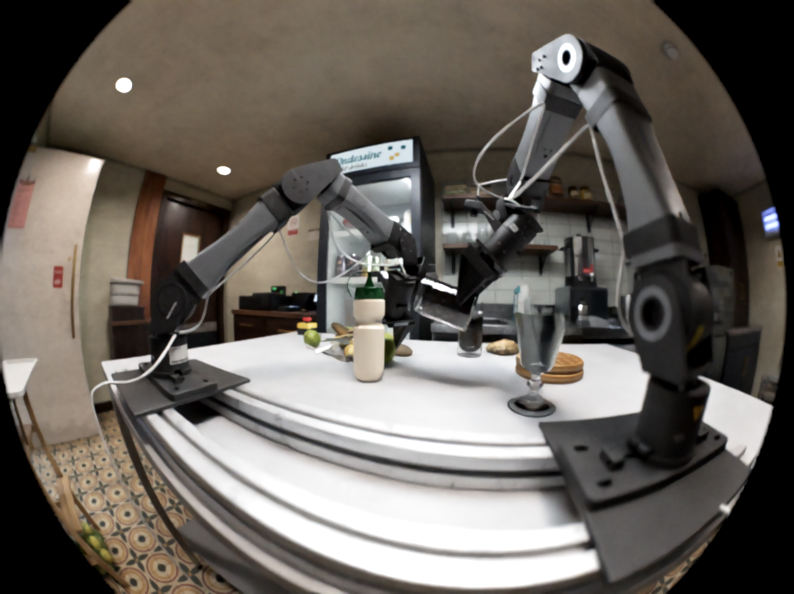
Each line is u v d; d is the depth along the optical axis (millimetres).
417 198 1141
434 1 448
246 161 1698
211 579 285
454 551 79
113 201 995
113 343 973
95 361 902
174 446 125
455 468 179
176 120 891
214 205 2202
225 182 1991
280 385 419
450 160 1706
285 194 330
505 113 1160
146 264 1473
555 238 1472
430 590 58
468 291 427
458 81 960
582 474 98
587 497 79
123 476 498
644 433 90
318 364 590
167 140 1041
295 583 70
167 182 1548
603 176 141
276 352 687
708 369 59
